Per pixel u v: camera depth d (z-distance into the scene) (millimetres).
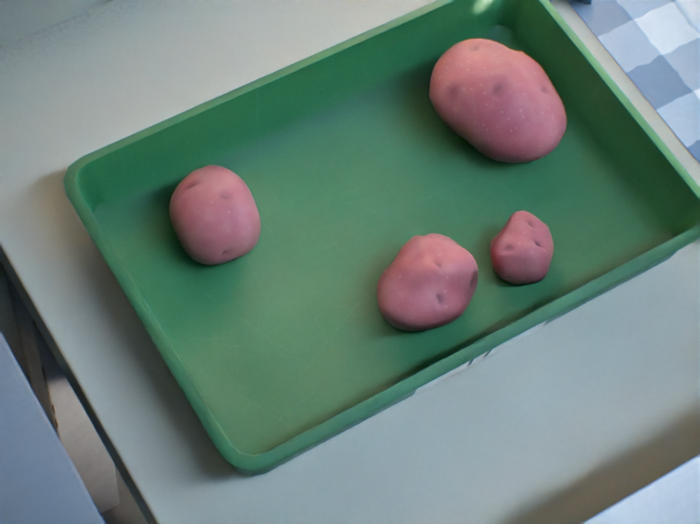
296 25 1019
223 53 1004
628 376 911
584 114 982
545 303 928
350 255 934
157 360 893
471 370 905
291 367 894
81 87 982
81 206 882
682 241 900
